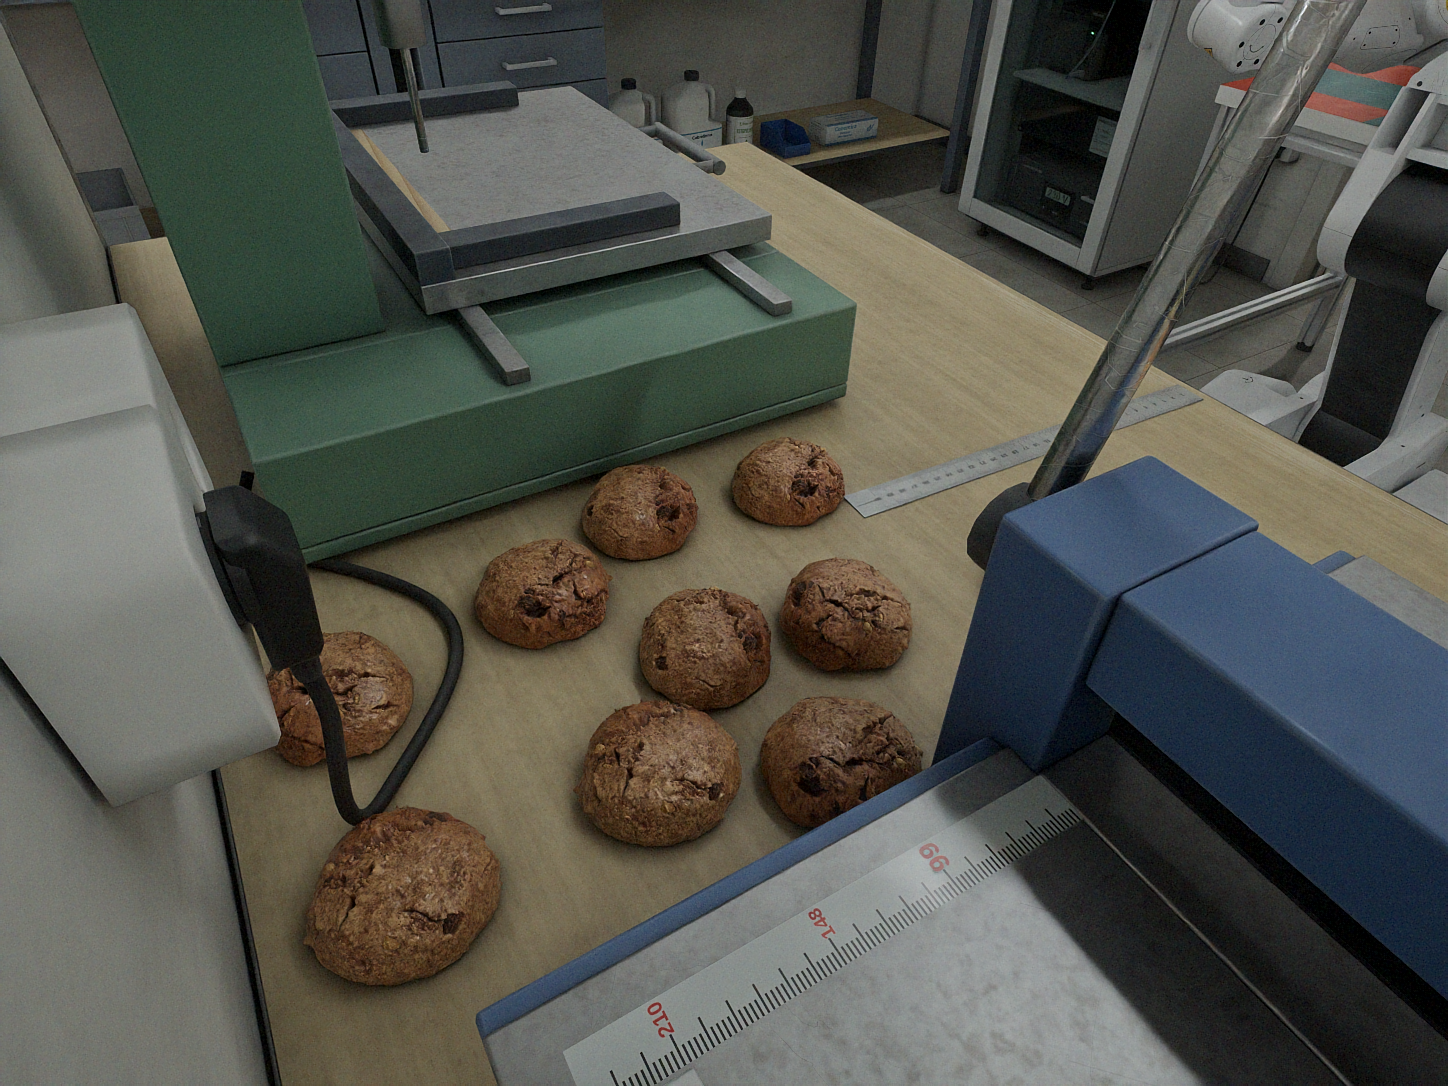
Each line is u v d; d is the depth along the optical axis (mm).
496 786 435
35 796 223
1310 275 2880
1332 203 2699
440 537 571
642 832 402
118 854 268
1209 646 281
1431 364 1351
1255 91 293
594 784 412
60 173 764
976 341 779
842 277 870
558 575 504
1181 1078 277
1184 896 321
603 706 473
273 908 388
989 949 305
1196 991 296
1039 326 802
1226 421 691
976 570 558
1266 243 2885
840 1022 286
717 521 589
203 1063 277
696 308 630
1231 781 284
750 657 470
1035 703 345
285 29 476
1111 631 307
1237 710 273
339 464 510
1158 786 355
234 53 471
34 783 225
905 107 3958
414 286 596
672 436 627
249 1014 352
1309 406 1545
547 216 629
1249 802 280
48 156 728
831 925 309
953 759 367
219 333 544
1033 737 353
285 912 387
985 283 865
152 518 239
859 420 683
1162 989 297
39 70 2470
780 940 305
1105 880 325
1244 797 281
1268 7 1201
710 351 599
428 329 599
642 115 2832
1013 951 305
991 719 373
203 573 240
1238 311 2300
